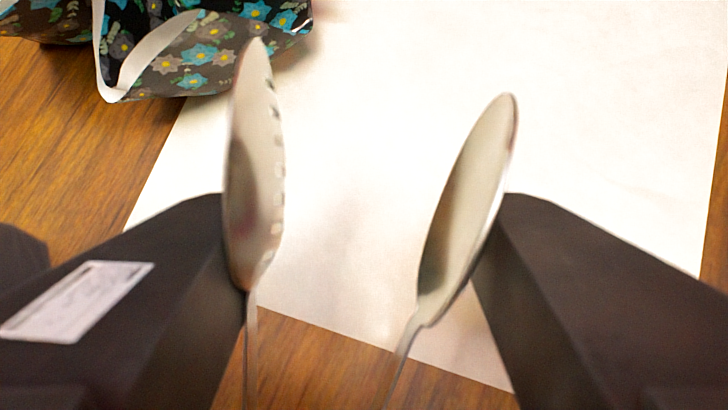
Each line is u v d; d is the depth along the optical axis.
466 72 0.200
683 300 0.073
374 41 0.210
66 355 0.062
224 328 0.094
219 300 0.090
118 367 0.059
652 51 0.195
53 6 0.173
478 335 0.168
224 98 0.208
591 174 0.181
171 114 0.209
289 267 0.182
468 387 0.163
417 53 0.206
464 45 0.204
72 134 0.211
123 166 0.203
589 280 0.078
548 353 0.072
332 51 0.210
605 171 0.181
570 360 0.064
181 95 0.191
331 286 0.178
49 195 0.203
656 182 0.178
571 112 0.190
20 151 0.211
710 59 0.191
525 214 0.103
